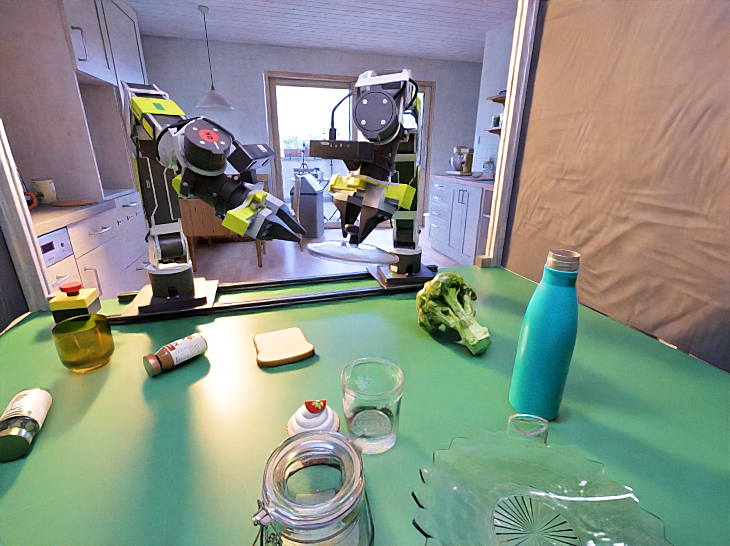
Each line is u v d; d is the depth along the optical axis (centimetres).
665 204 70.9
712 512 38.4
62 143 167.0
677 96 67.2
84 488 40.3
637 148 75.1
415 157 79.7
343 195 58.6
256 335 71.4
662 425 50.7
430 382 59.6
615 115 79.4
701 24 62.8
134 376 60.2
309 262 379.2
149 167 72.8
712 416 52.6
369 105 48.3
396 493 40.2
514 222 112.8
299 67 449.1
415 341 72.4
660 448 46.7
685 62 65.6
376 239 481.8
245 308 85.1
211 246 433.6
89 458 44.2
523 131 105.7
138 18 348.9
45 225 123.0
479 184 316.6
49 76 158.0
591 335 75.6
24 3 148.3
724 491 40.9
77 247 145.2
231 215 48.0
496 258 120.2
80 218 145.4
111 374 60.7
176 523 36.7
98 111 201.7
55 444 46.2
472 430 49.4
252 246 439.4
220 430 48.9
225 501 39.0
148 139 71.0
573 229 92.6
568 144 91.7
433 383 59.3
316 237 477.6
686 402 55.5
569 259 44.4
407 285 95.5
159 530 36.0
